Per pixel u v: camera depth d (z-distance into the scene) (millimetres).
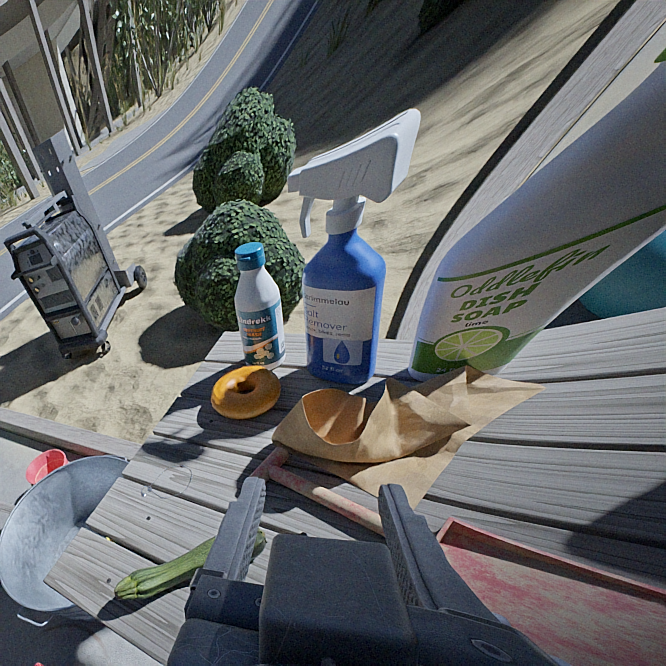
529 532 325
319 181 355
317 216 2783
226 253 1816
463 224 1836
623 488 337
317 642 76
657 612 291
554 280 358
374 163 330
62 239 2091
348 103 4086
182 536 440
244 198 3219
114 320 2777
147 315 2635
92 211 2475
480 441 391
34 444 2080
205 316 2016
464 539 328
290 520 406
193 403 594
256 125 3054
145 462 544
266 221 1766
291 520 405
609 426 370
